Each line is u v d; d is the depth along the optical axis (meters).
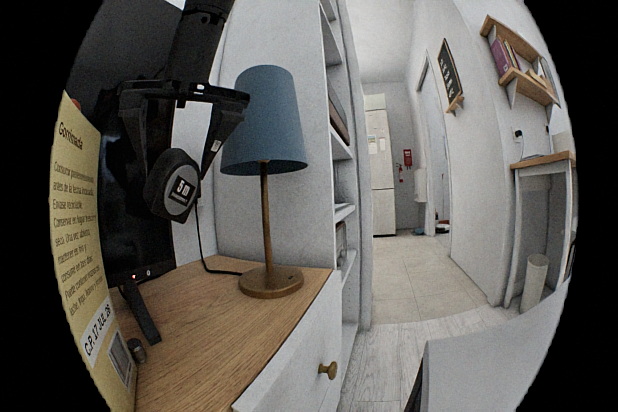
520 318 0.052
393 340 0.776
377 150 3.082
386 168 3.039
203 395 0.086
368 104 3.168
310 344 0.211
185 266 0.399
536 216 0.448
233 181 0.517
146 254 0.186
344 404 0.468
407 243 2.499
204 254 0.507
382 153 3.054
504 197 0.611
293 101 0.313
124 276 0.137
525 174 0.422
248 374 0.127
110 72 0.086
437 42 1.228
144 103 0.113
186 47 0.106
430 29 1.274
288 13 0.447
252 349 0.164
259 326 0.208
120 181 0.144
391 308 1.077
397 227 3.591
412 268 1.628
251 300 0.275
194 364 0.118
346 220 0.912
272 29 0.467
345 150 0.716
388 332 0.852
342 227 0.678
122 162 0.146
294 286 0.306
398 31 2.020
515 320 0.056
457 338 0.092
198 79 0.133
